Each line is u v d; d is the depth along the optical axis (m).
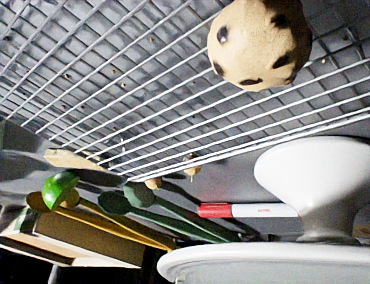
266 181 0.314
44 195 0.393
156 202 0.407
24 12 0.202
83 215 0.540
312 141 0.263
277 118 0.254
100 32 0.207
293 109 0.241
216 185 0.383
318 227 0.269
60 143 0.311
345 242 0.252
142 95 0.256
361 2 0.160
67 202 0.444
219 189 0.392
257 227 0.491
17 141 0.368
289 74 0.143
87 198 0.505
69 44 0.221
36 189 0.508
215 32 0.142
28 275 4.031
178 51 0.210
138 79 0.240
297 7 0.131
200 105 0.255
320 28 0.178
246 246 0.169
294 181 0.283
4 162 0.431
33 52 0.234
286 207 0.380
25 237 0.699
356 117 0.208
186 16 0.186
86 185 0.455
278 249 0.158
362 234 1.809
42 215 0.544
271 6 0.127
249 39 0.129
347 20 0.171
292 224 0.454
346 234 0.259
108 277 3.153
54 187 0.388
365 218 0.396
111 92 0.260
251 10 0.128
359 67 0.197
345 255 0.145
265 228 0.489
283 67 0.137
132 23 0.197
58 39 0.219
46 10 0.199
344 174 0.262
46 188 0.392
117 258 0.627
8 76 0.264
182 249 0.205
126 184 0.388
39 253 0.832
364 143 0.253
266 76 0.143
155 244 0.604
